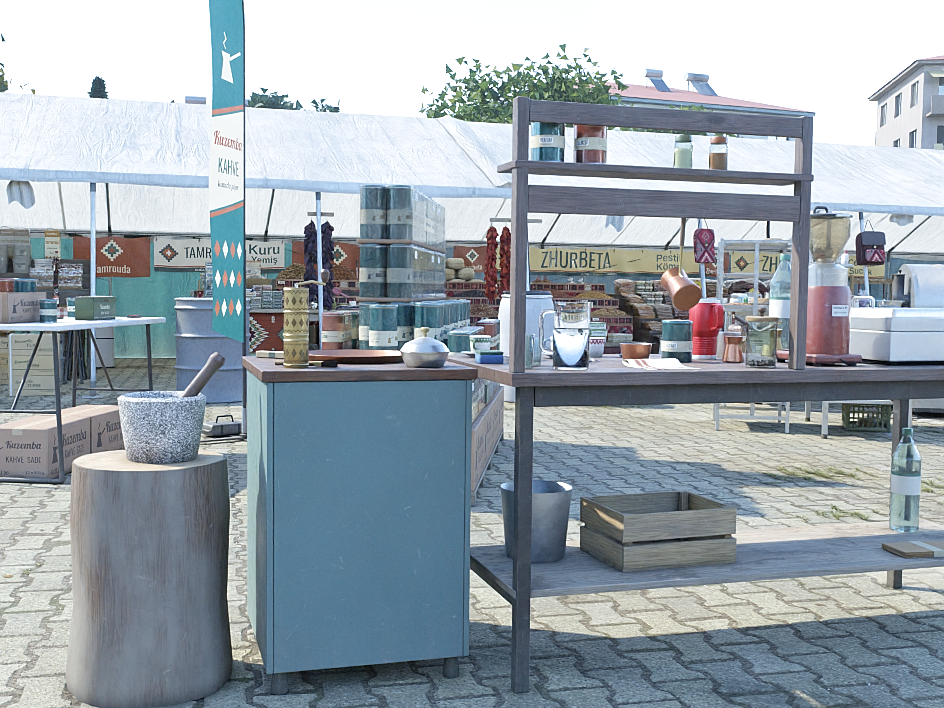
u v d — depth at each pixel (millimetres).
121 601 2460
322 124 11917
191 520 2500
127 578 2456
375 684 2642
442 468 2622
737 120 2634
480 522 4483
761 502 5004
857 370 2775
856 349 3050
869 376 2787
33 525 4328
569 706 2519
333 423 2536
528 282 10558
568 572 2759
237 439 6723
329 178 10153
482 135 12331
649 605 3330
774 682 2689
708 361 3013
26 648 2871
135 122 11092
